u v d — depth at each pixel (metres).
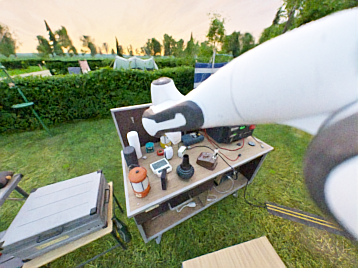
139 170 0.551
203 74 3.013
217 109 0.190
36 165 1.727
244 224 1.112
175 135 0.517
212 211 1.201
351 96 0.098
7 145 2.104
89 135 2.400
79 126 2.630
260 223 1.116
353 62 0.088
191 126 0.224
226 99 0.173
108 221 0.751
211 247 0.977
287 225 1.097
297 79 0.109
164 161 0.766
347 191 0.066
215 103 0.188
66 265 0.892
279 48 0.120
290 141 2.214
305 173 0.087
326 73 0.097
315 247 0.976
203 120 0.209
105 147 2.076
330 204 0.076
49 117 2.433
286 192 1.367
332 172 0.071
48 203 0.654
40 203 0.655
